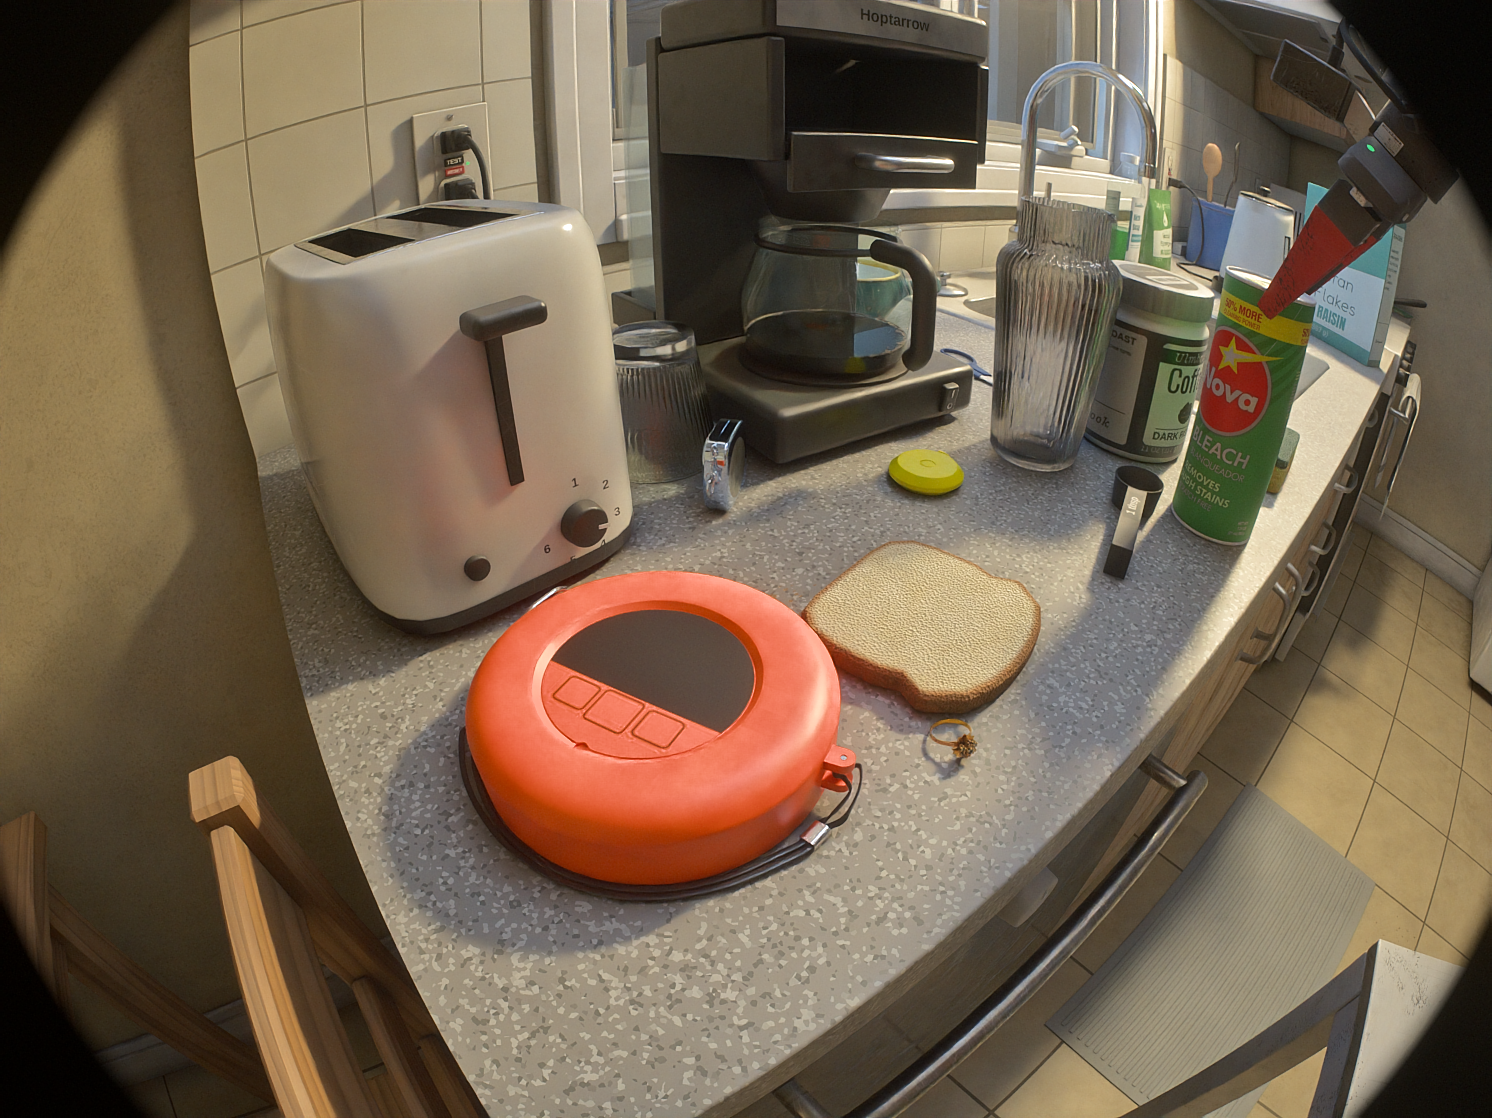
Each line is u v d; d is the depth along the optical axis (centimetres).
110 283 38.7
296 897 32.3
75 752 51.5
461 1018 20.1
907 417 52.5
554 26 50.8
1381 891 99.1
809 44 36.8
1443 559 184.7
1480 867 93.2
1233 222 104.0
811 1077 39.4
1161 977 97.4
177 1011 52.0
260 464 53.5
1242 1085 39.3
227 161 39.8
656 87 43.0
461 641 35.7
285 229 46.7
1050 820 26.8
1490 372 143.7
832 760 26.6
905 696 32.3
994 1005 39.1
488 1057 19.0
